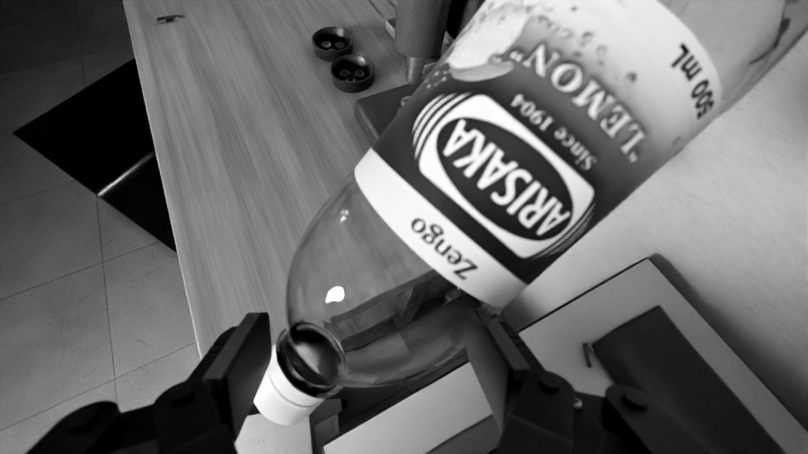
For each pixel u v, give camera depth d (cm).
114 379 106.8
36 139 97.6
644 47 6.6
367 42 53.0
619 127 7.1
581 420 8.1
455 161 8.0
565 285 78.9
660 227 52.9
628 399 7.9
